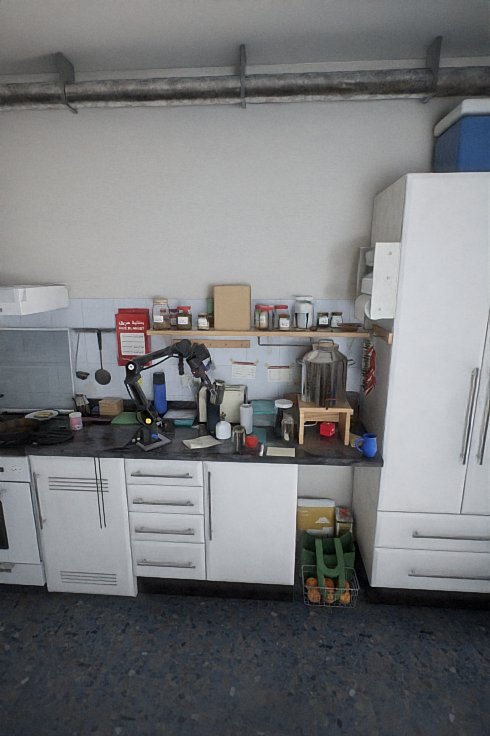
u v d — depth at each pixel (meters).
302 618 2.110
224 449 2.012
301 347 2.423
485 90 1.905
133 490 2.060
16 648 1.944
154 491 2.053
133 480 2.047
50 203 2.341
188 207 2.288
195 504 2.053
